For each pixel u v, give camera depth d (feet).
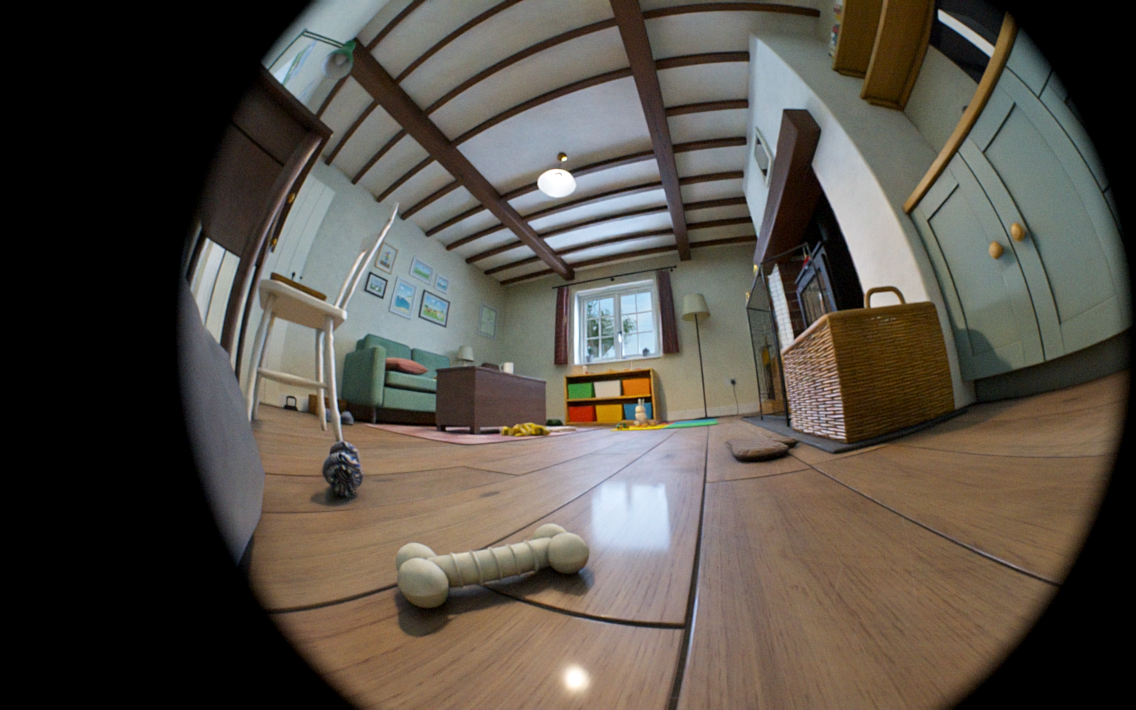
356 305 5.754
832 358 1.780
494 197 7.704
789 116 3.019
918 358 1.563
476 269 12.067
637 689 0.182
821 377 2.009
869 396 1.595
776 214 4.863
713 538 0.730
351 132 3.343
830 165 3.000
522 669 0.191
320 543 0.237
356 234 5.547
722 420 7.807
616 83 5.006
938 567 0.236
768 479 1.303
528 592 0.427
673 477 1.626
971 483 0.448
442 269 9.844
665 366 11.849
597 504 1.147
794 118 2.987
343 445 0.904
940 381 1.464
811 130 2.910
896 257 2.162
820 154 3.162
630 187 8.649
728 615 0.354
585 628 0.331
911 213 1.922
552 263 12.079
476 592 0.379
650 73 4.474
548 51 3.861
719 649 0.262
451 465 1.757
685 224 10.208
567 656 0.246
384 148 4.493
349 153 4.018
